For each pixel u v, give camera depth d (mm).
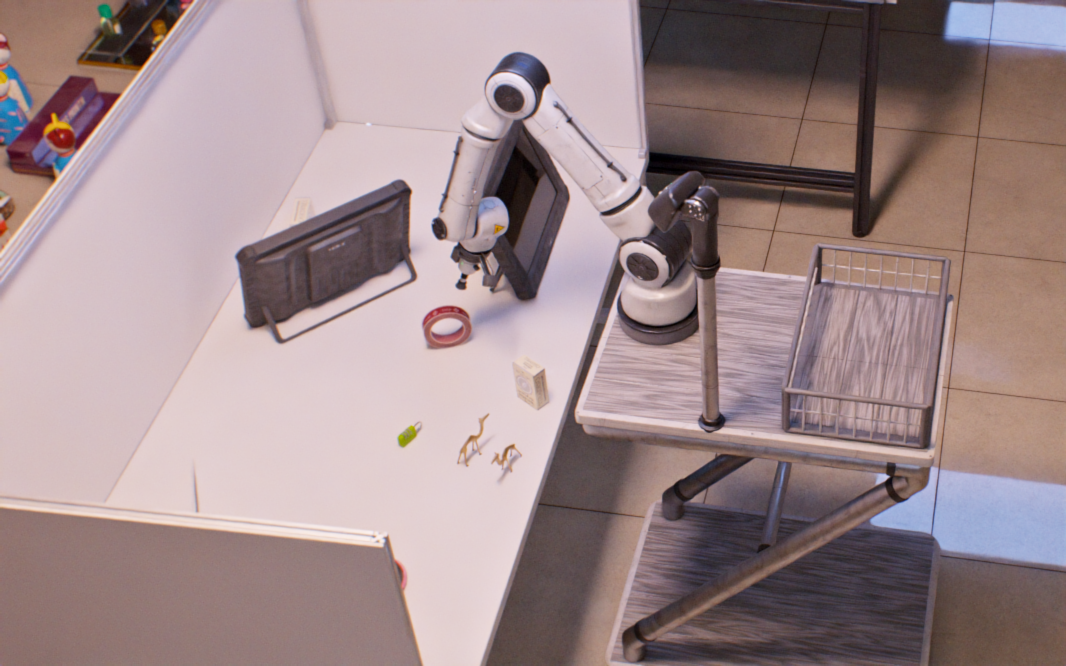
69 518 2262
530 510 3062
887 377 3051
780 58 5575
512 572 2968
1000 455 4214
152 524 2247
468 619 2874
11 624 2483
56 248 2812
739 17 5765
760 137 5235
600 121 3867
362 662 2436
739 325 3170
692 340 3137
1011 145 5219
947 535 4012
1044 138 5250
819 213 4949
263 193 3631
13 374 2721
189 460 3146
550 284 3540
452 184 3024
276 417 3233
